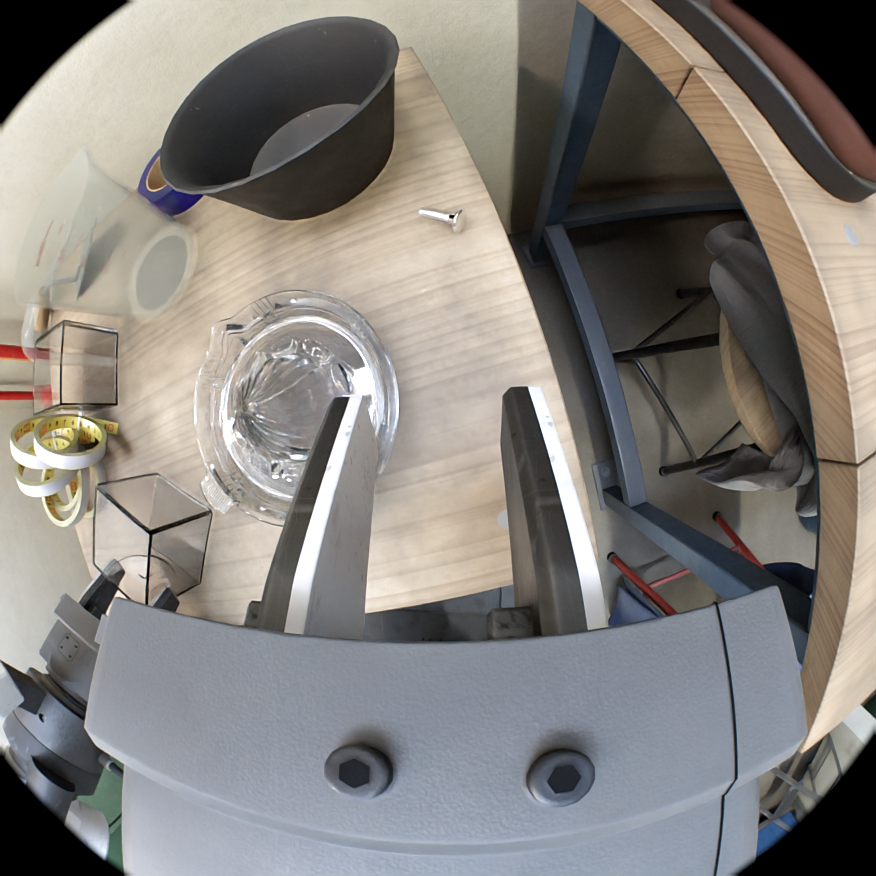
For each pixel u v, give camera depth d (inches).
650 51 4.58
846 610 4.02
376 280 10.17
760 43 2.08
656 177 23.78
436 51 10.51
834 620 4.39
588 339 25.09
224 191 6.88
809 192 3.66
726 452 21.31
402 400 10.25
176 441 11.44
